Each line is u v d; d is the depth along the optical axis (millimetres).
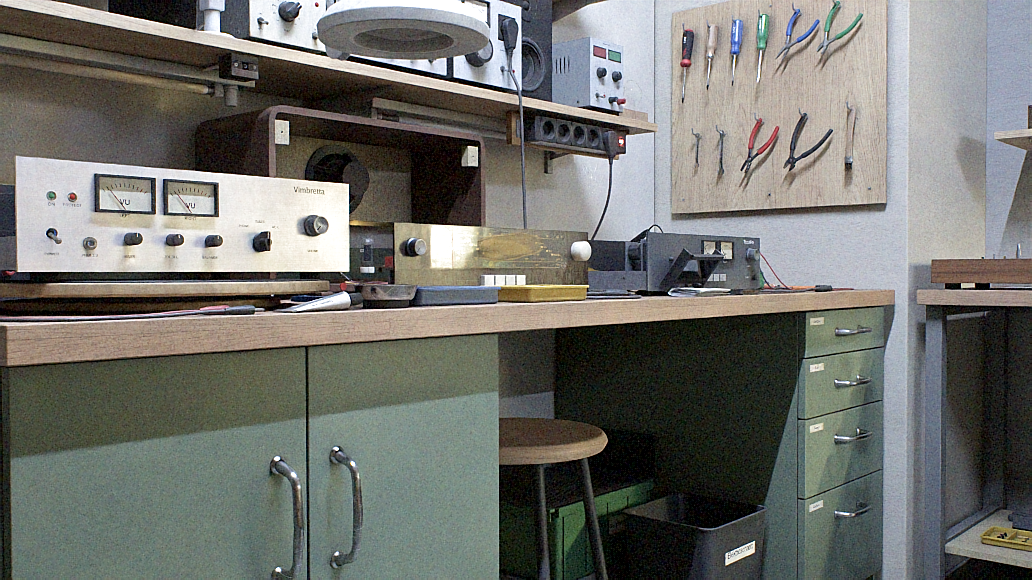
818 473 2148
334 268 1290
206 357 1020
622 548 2221
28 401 886
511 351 2452
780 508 2138
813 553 2135
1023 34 2814
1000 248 2867
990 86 2878
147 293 1032
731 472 2220
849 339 2265
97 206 1044
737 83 2700
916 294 2463
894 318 2437
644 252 1800
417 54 1291
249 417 1060
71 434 916
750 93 2673
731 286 1995
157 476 981
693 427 2286
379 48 1268
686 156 2817
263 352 1073
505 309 1334
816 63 2542
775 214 2653
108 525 944
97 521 936
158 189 1103
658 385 2351
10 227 1238
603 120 2235
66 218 1026
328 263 1283
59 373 907
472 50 1269
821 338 2151
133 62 1546
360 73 1701
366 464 1184
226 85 1685
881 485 2424
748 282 2048
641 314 1581
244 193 1186
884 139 2424
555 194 2575
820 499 2158
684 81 2765
